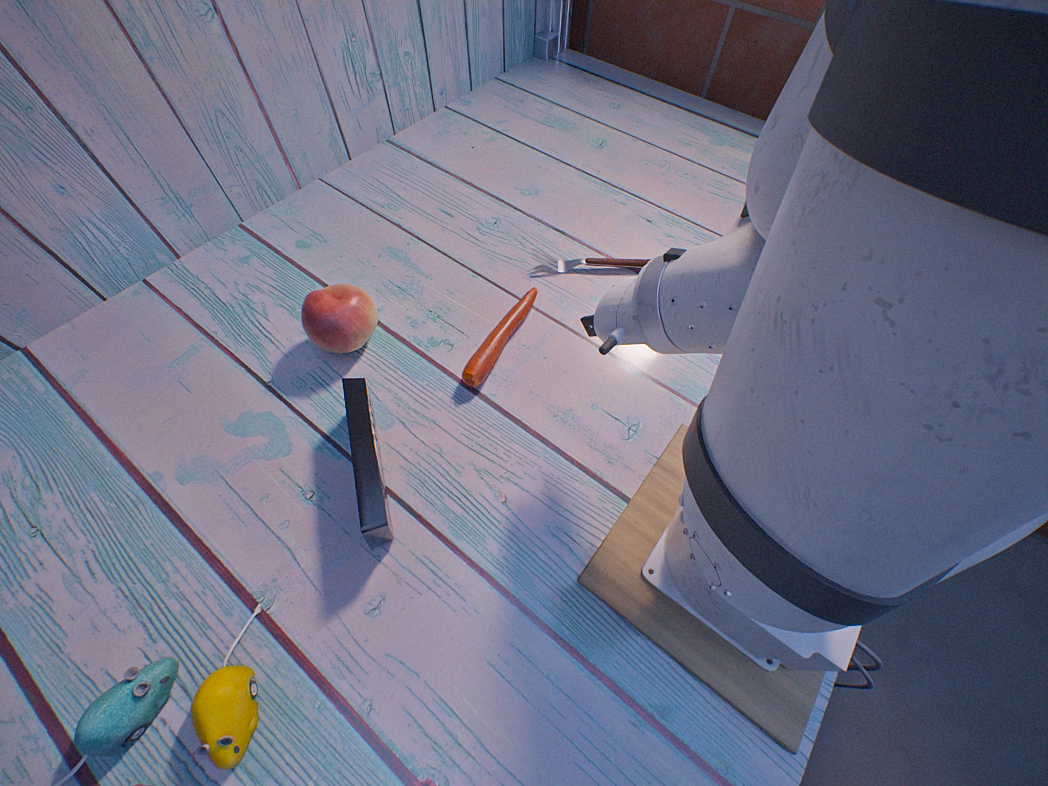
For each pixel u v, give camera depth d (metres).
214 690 0.337
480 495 0.453
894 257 0.075
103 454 0.466
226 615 0.392
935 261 0.070
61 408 0.492
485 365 0.507
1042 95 0.053
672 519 0.429
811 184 0.091
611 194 0.712
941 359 0.075
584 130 0.806
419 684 0.369
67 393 0.502
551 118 0.824
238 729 0.337
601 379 0.529
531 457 0.476
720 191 0.723
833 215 0.085
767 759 0.350
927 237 0.070
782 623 0.159
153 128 0.518
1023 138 0.056
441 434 0.487
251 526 0.432
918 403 0.081
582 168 0.746
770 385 0.111
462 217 0.674
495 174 0.732
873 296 0.081
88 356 0.529
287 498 0.447
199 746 0.323
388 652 0.380
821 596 0.127
